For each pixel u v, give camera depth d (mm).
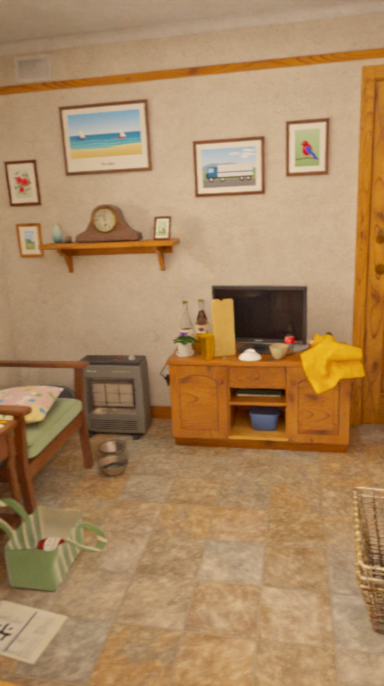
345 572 2046
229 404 3026
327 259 3109
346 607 1872
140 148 3133
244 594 1958
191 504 2556
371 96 2820
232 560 2145
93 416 3347
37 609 1928
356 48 2790
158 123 3089
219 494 2631
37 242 3422
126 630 1819
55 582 2010
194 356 3048
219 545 2242
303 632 1774
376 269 3023
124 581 2056
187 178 3141
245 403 3018
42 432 2423
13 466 2167
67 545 2146
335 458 2933
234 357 2991
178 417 3090
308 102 2904
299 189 3035
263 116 2968
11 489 2182
